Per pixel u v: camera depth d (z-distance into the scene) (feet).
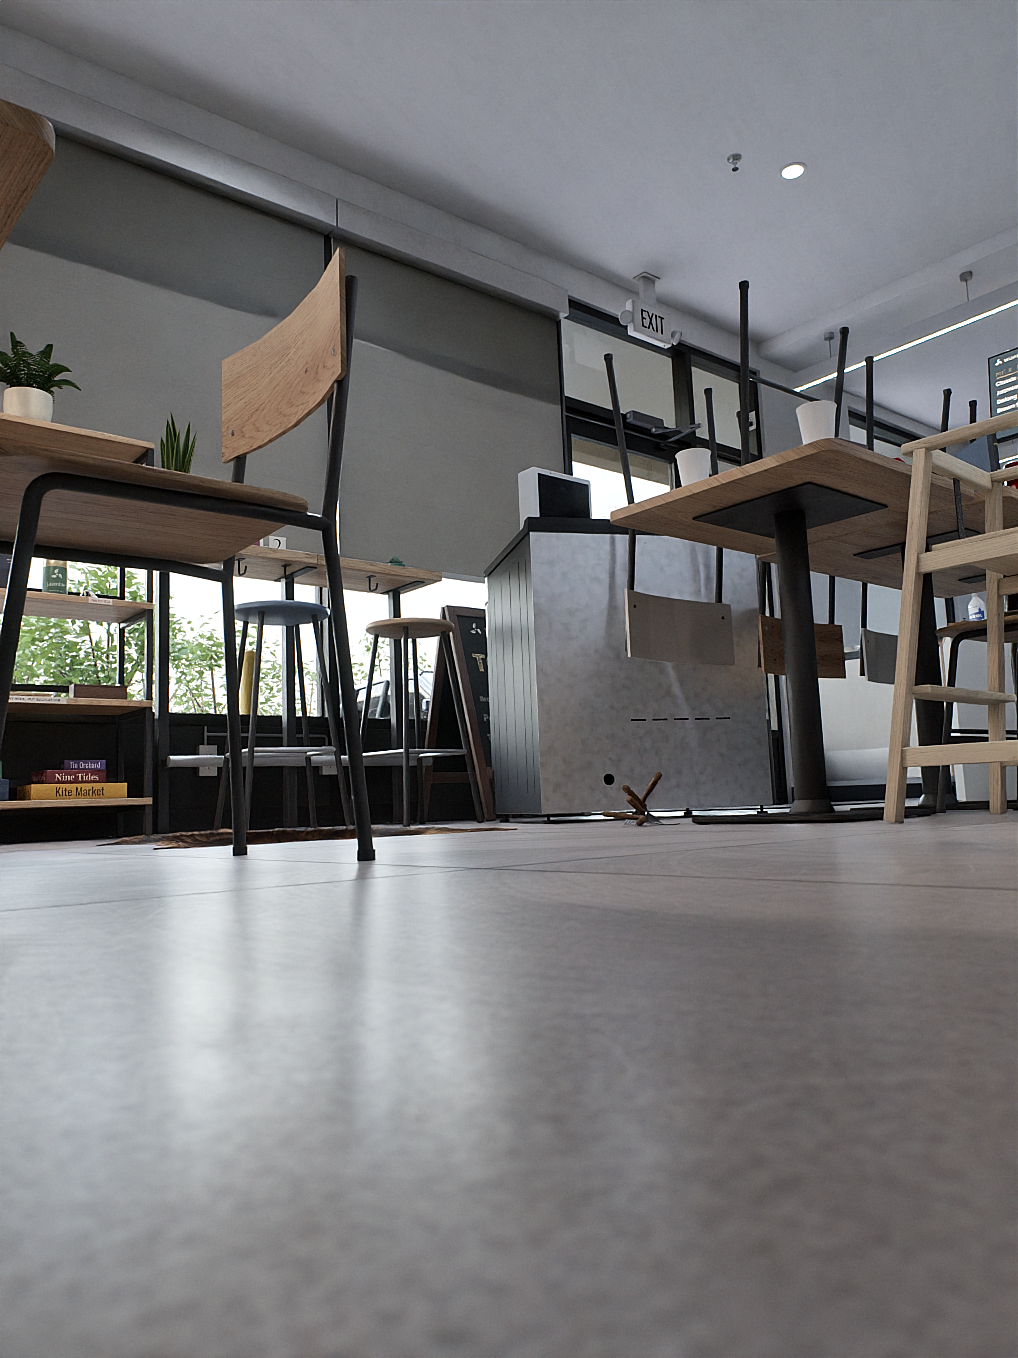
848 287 18.873
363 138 14.161
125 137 12.468
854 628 22.106
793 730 7.469
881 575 10.157
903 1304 0.391
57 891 2.912
